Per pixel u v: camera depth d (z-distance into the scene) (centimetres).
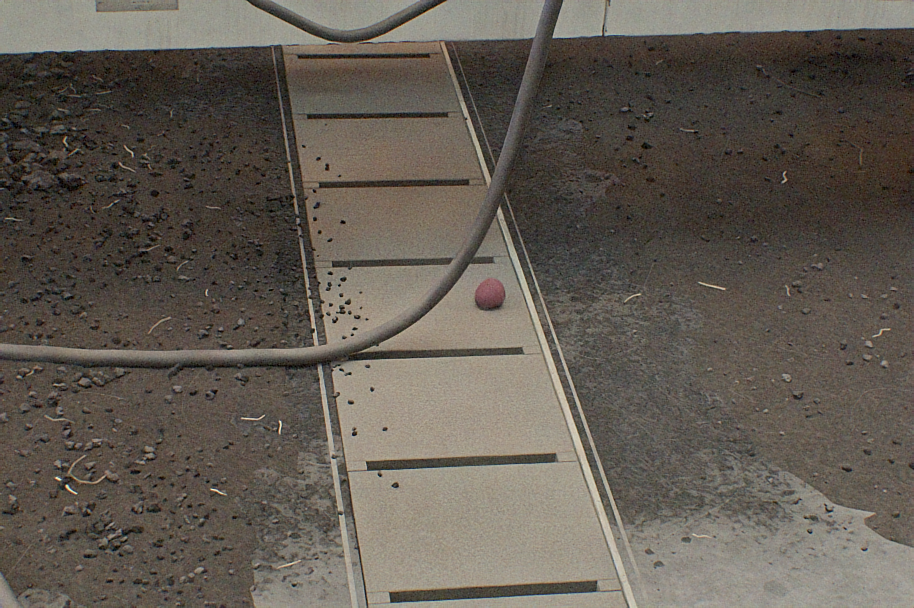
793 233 346.6
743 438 288.8
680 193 358.5
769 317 320.2
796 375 304.7
